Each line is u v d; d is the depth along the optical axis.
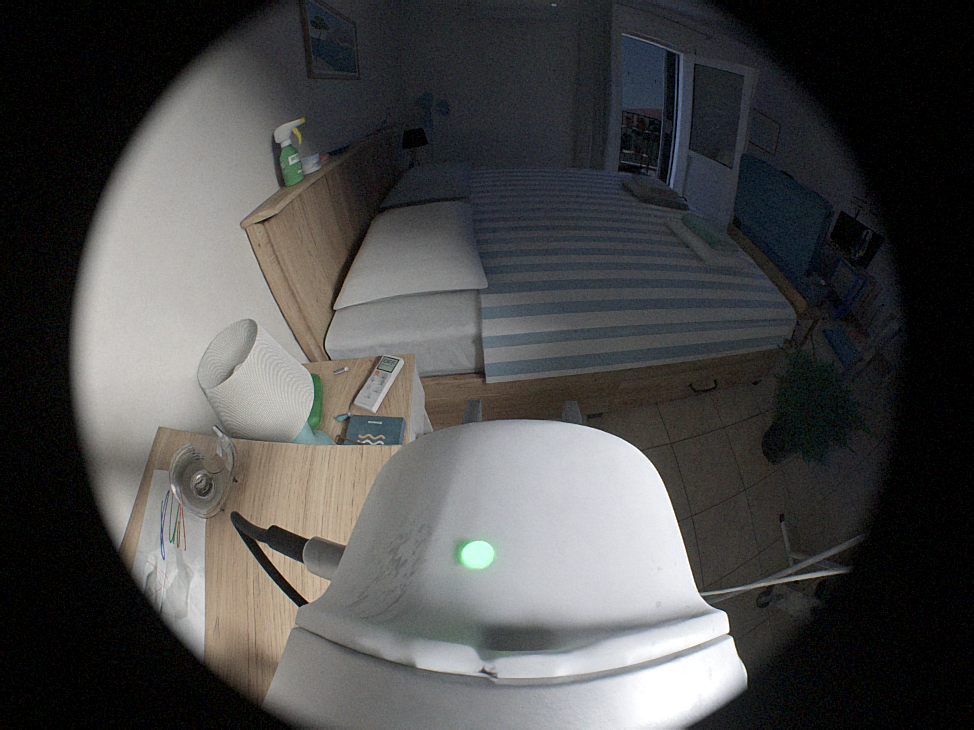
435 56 1.687
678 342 0.895
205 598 0.111
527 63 1.802
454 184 1.363
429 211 1.080
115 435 0.147
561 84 1.977
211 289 0.405
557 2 1.106
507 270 0.985
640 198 1.449
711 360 0.986
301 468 0.226
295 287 0.684
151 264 0.223
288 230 0.624
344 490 0.216
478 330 0.839
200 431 0.350
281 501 0.203
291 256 0.654
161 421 0.248
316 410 0.640
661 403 1.218
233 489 0.202
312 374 0.707
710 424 1.116
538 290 0.908
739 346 0.934
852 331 1.460
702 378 1.073
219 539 0.161
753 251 1.216
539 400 1.053
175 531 0.147
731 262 1.022
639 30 1.294
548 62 1.782
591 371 0.939
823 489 0.699
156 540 0.129
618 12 1.171
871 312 1.263
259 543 0.171
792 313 0.846
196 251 0.340
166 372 0.275
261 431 0.360
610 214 1.310
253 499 0.199
